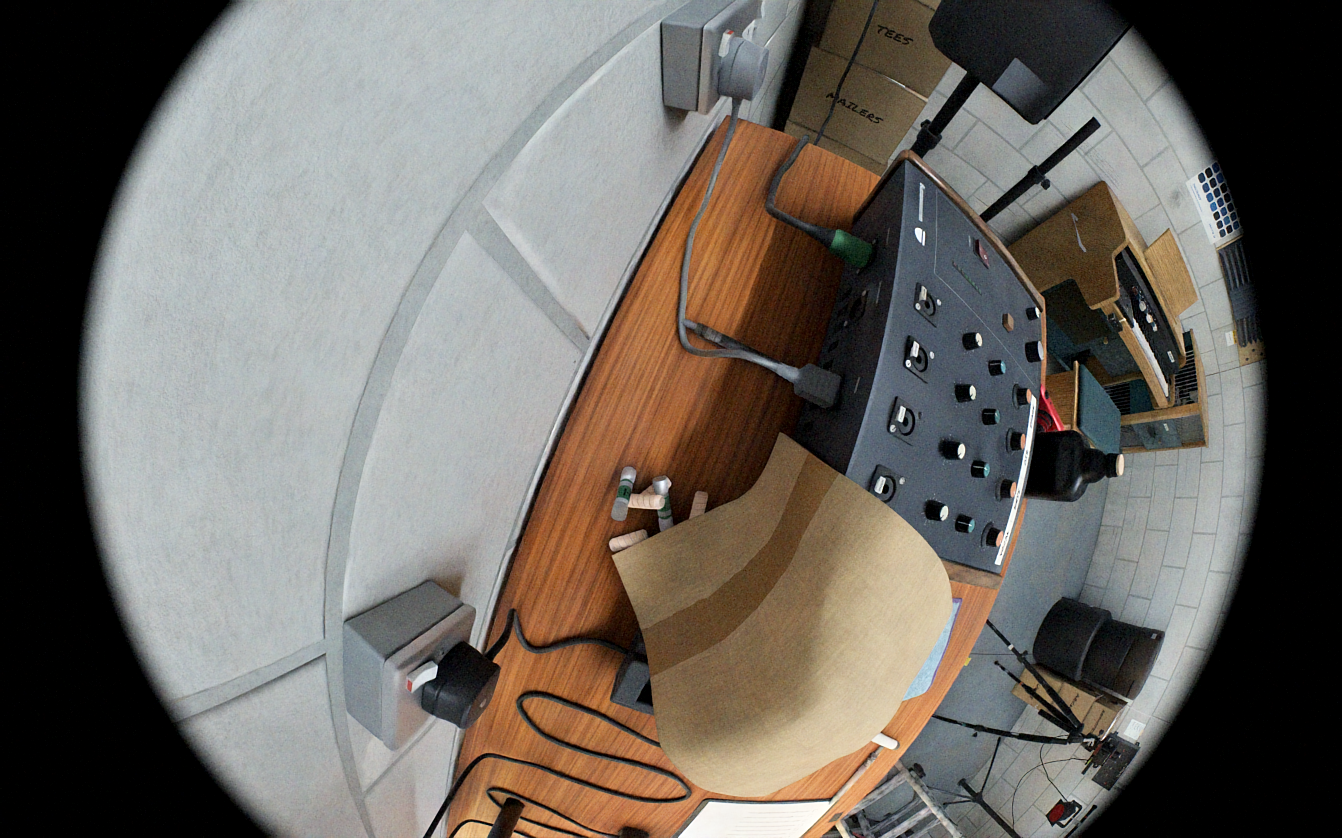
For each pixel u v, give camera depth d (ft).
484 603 0.951
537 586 1.014
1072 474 0.658
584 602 1.008
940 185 0.762
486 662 0.505
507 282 0.556
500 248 0.499
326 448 0.282
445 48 0.191
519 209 0.484
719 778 0.424
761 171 1.223
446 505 0.604
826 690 0.414
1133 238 1.273
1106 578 2.857
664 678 0.661
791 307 1.139
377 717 0.289
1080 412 2.356
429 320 0.408
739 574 0.804
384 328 0.330
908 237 0.710
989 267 0.801
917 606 0.459
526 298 0.641
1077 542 3.647
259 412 0.178
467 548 0.744
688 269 1.157
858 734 0.403
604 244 0.879
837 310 1.060
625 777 0.886
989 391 0.754
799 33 2.431
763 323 1.131
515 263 0.559
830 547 0.562
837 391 0.819
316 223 0.183
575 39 0.346
